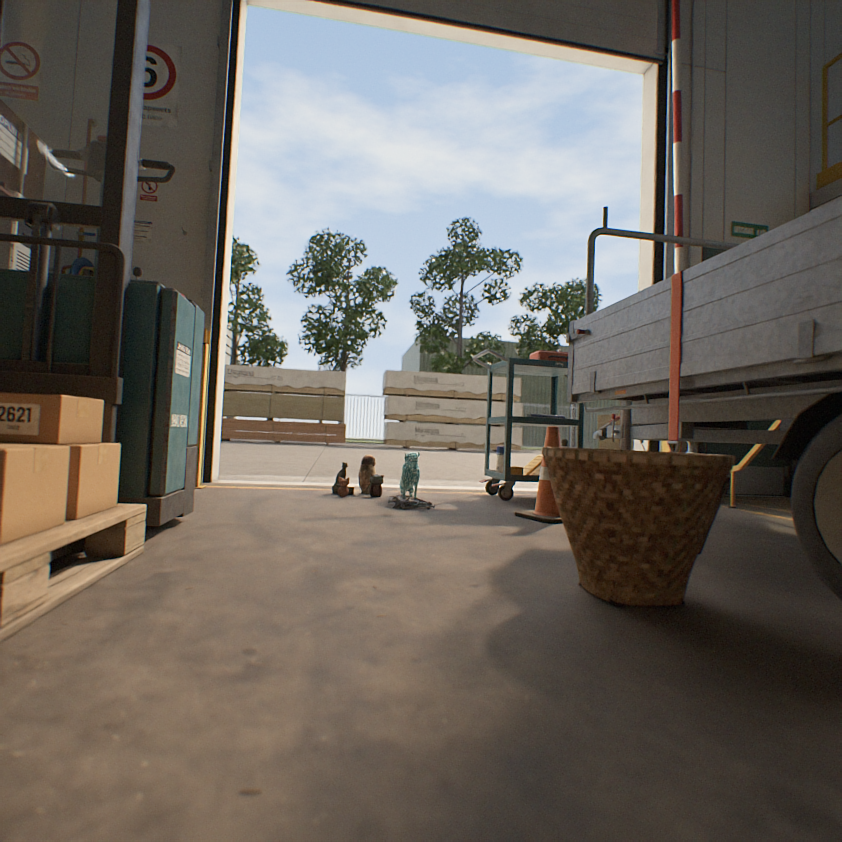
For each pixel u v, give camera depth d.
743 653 0.964
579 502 1.238
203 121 3.618
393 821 0.507
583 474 1.211
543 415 3.329
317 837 0.483
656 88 4.250
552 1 4.038
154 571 1.339
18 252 2.586
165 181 2.101
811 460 1.281
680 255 3.830
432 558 1.621
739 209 4.343
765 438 2.618
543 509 2.521
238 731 0.648
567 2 4.060
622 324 2.022
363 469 3.263
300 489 3.372
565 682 0.820
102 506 1.372
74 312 1.666
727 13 4.387
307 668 0.830
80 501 1.250
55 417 1.237
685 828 0.513
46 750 0.591
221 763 0.584
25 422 1.233
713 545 2.034
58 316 1.657
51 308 1.535
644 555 1.173
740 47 4.398
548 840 0.491
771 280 1.322
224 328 3.714
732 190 4.338
